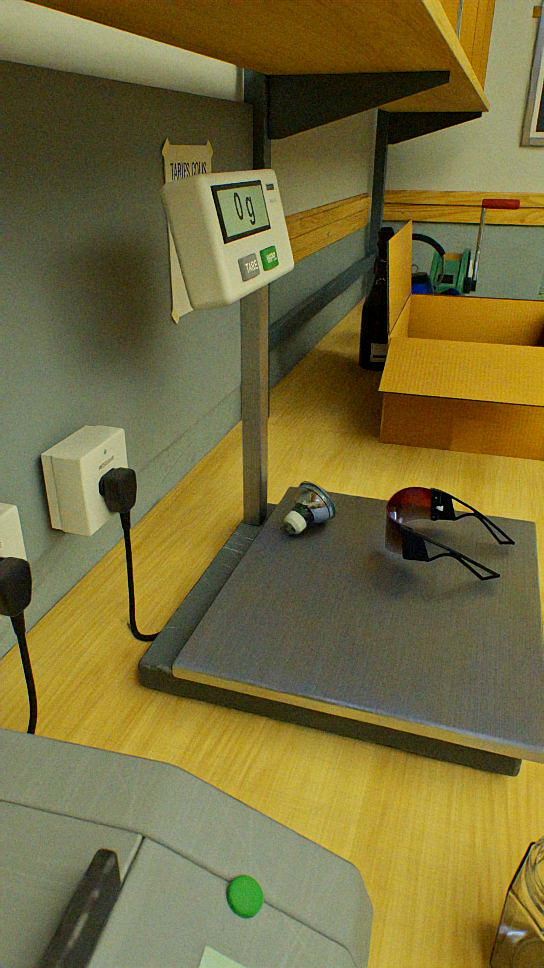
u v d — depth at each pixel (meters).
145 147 0.782
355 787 0.565
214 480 1.085
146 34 0.689
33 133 0.596
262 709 0.617
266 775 0.575
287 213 1.438
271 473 1.109
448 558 0.767
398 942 0.454
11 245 0.589
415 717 0.552
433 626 0.657
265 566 0.750
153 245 0.832
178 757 0.591
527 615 0.673
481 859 0.508
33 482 0.667
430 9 0.576
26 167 0.594
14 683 0.672
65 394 0.698
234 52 0.815
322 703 0.571
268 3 0.539
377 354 1.598
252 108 1.080
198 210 0.574
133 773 0.359
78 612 0.775
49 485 0.667
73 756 0.368
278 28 0.650
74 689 0.665
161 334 0.886
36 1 0.535
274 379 1.515
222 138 0.985
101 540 0.875
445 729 0.543
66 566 0.804
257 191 0.675
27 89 0.581
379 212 2.247
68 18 0.669
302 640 0.638
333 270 1.921
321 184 1.668
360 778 0.573
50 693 0.660
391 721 0.556
